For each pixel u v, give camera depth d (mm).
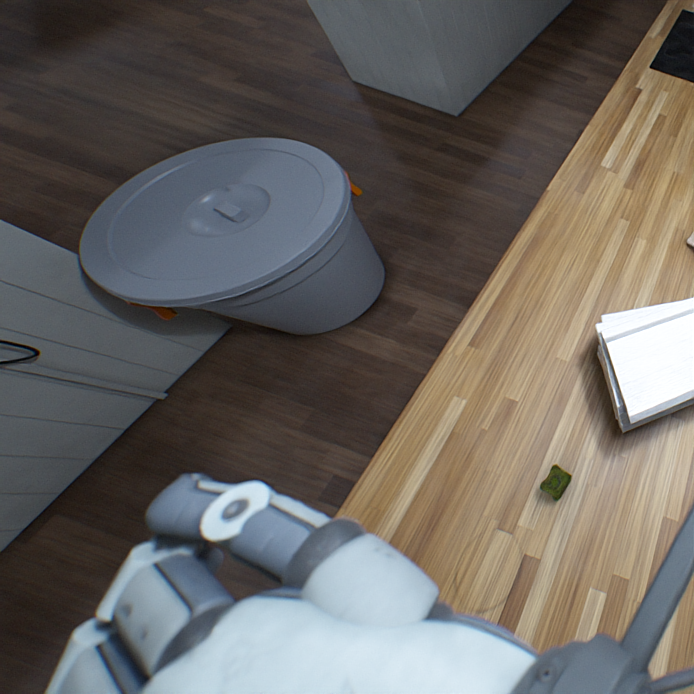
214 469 1139
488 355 604
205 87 1909
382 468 505
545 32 2667
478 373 588
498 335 624
